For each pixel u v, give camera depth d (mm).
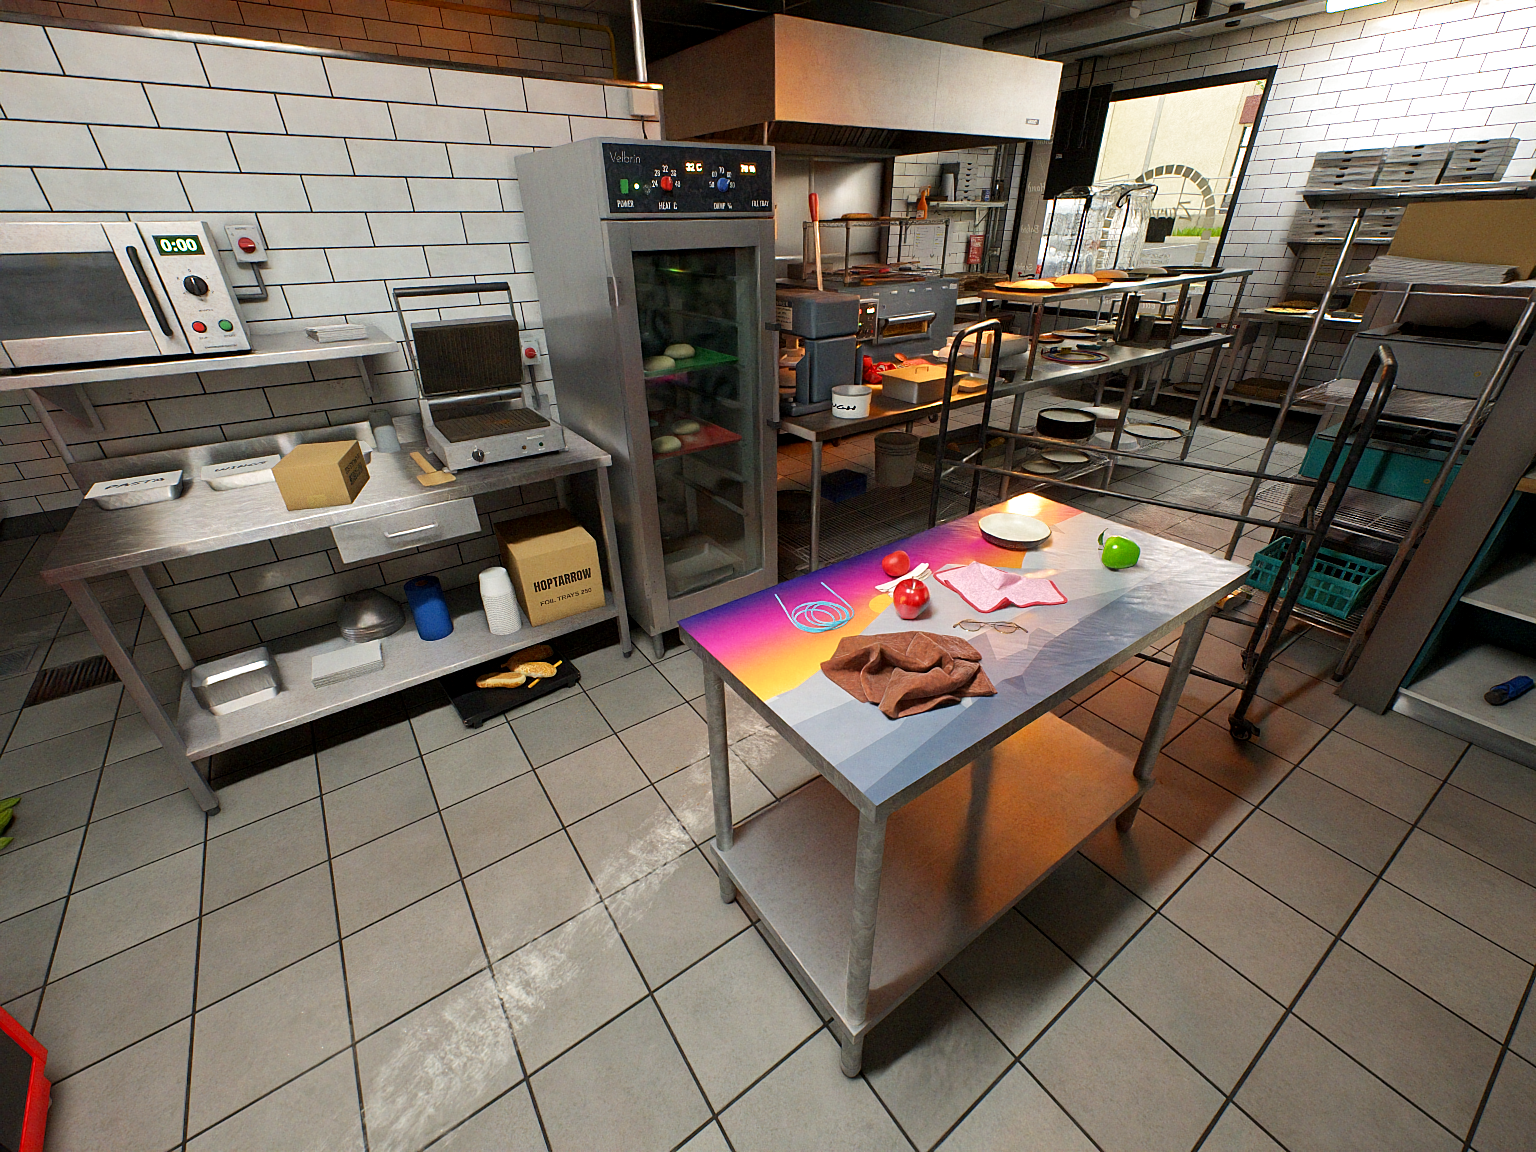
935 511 2653
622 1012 1541
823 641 1292
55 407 1961
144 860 1933
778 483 4580
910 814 1760
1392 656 2328
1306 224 5052
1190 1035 1484
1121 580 1490
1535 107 4331
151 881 1872
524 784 2164
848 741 1045
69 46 1727
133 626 3058
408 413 2496
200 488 2095
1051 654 1244
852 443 5363
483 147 2309
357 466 2057
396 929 1729
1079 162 6600
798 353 2922
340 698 2179
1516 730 2162
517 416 2394
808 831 1715
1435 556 2160
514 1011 1546
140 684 1826
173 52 1828
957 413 6122
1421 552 2184
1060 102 6586
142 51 1797
